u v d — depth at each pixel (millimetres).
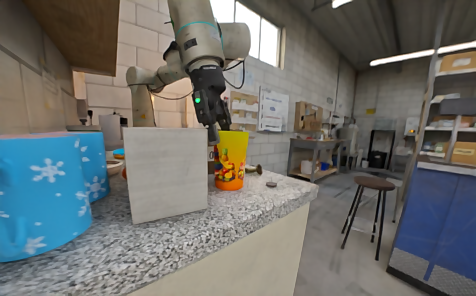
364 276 1069
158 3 1410
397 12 2509
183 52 305
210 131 308
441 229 837
